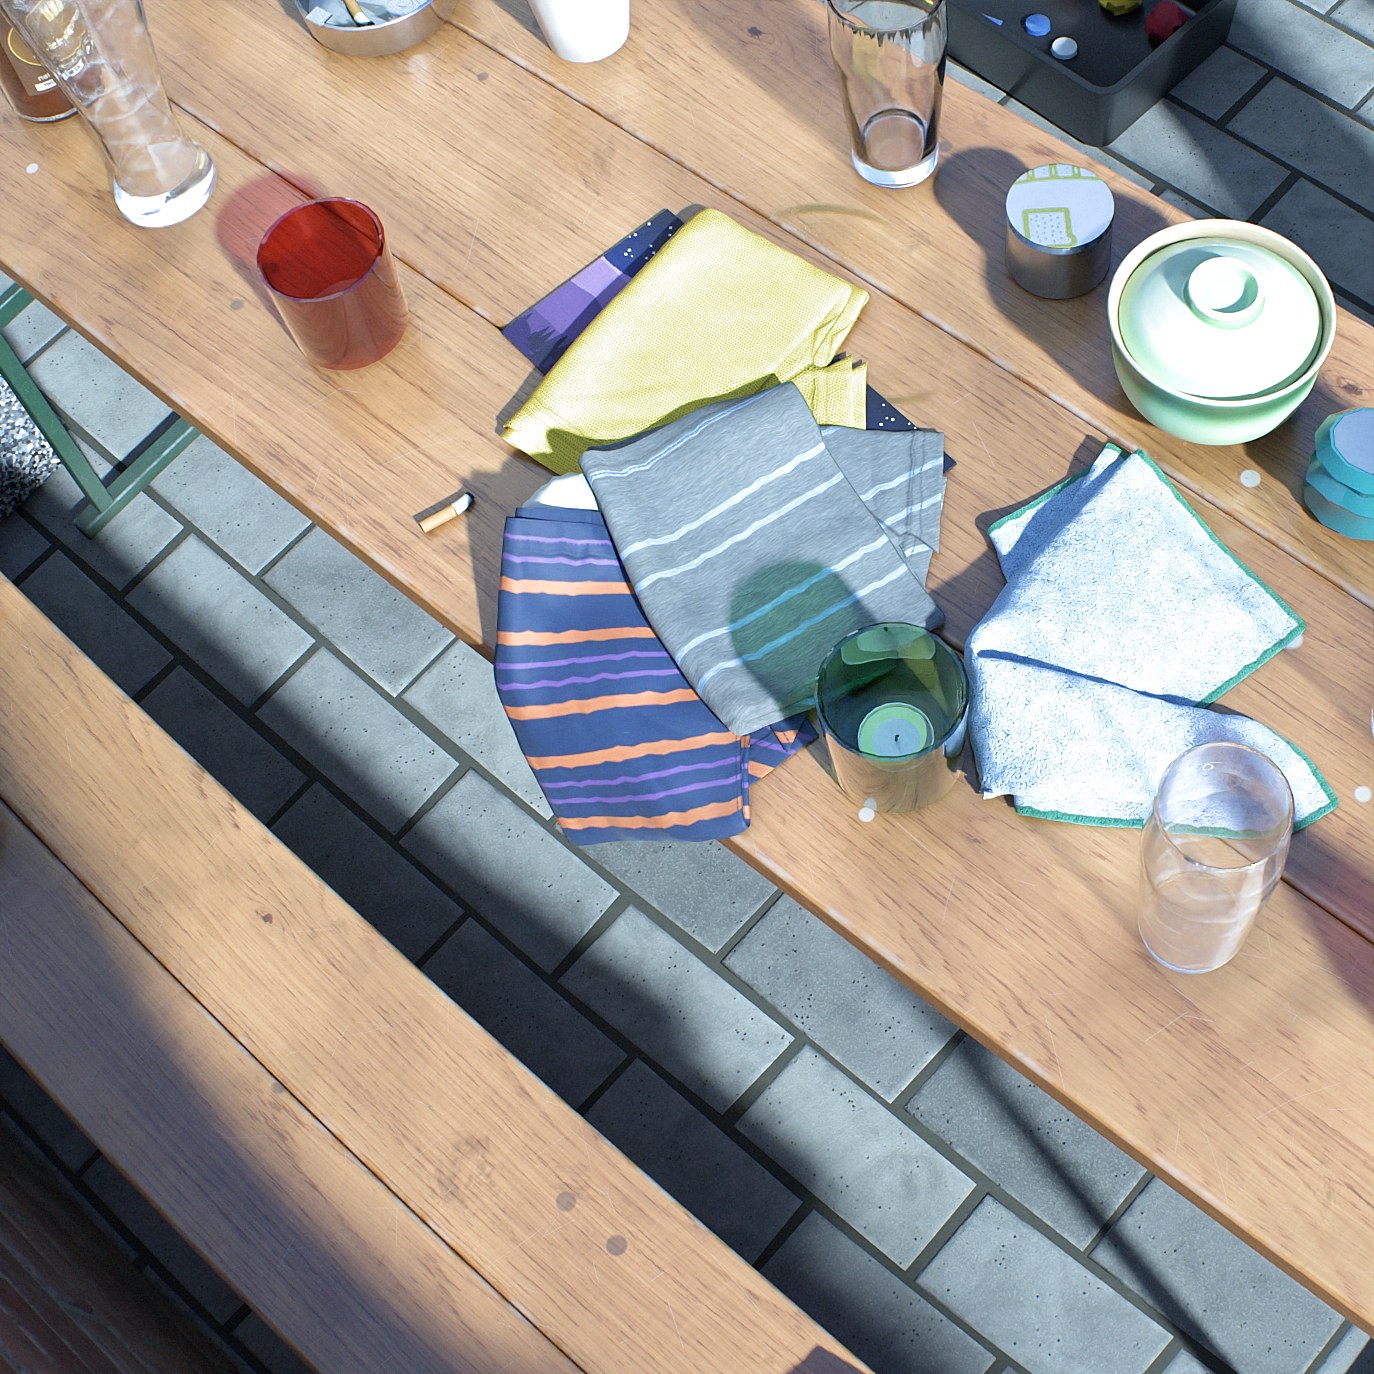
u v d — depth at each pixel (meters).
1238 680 1.072
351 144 1.268
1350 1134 0.967
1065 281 1.169
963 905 1.029
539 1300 1.241
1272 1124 0.972
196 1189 1.280
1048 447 1.142
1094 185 1.160
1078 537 1.090
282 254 1.232
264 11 1.326
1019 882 1.032
